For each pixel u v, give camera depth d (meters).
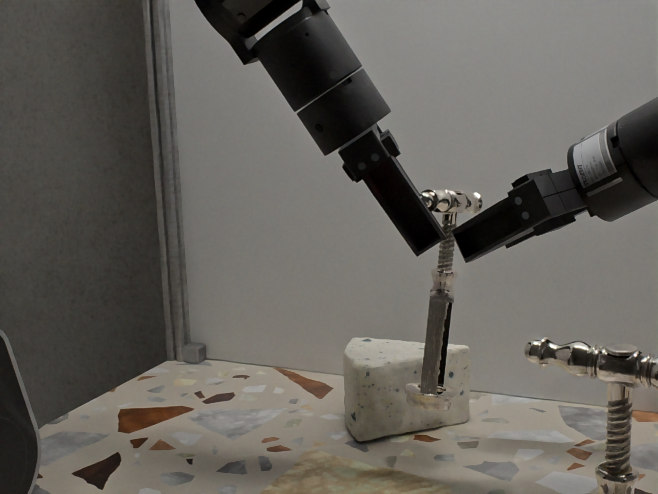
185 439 0.717
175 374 0.881
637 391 0.745
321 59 0.566
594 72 0.710
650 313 0.728
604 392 0.757
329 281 0.849
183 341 0.919
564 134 0.729
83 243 1.131
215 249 0.897
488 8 0.735
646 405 0.744
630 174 0.515
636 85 0.698
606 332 0.746
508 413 0.752
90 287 1.141
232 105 0.856
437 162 0.780
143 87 1.047
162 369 0.898
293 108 0.590
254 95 0.844
